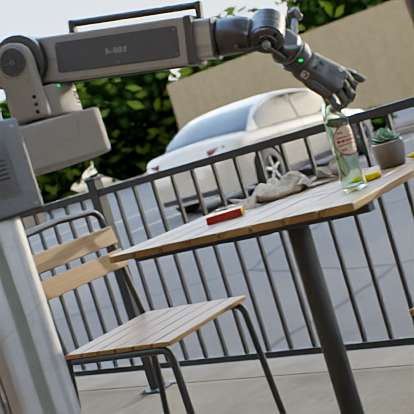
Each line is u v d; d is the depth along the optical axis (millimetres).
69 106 1719
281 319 3119
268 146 2961
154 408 3314
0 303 1487
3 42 1694
